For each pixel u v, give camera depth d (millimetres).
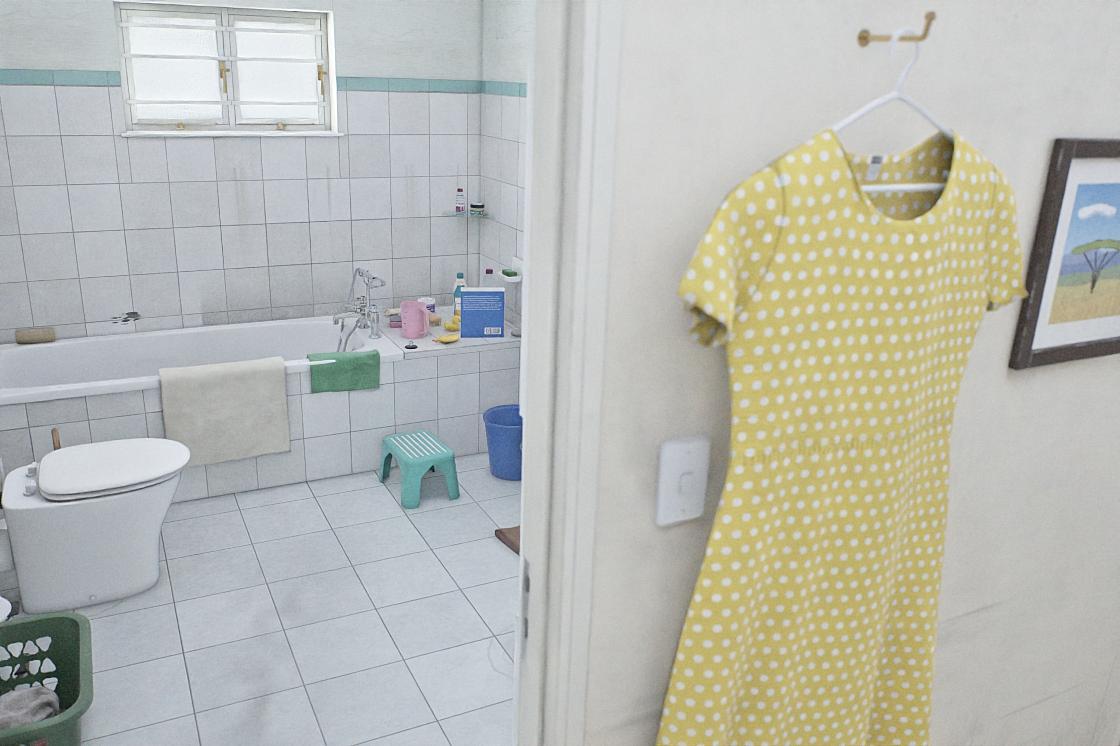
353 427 3901
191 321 4142
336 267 4374
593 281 1033
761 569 1179
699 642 1186
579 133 975
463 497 3790
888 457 1194
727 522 1142
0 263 3725
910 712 1443
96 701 2501
